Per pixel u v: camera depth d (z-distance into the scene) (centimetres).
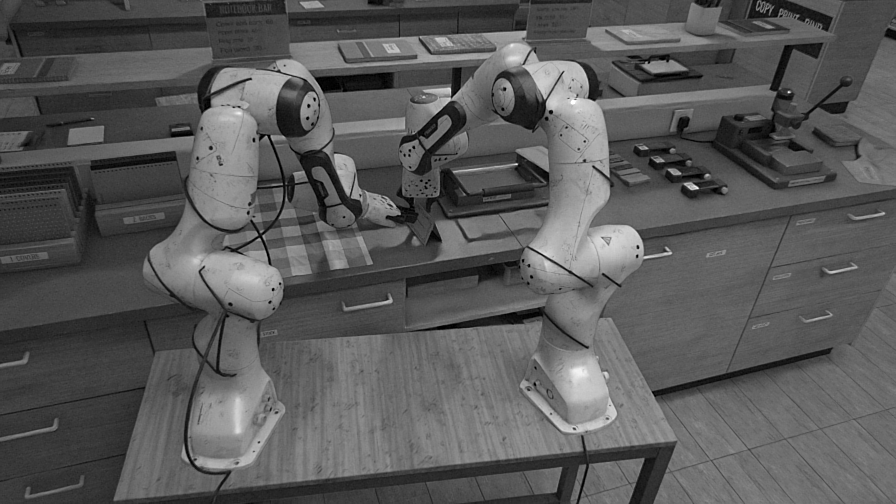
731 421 250.1
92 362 157.3
